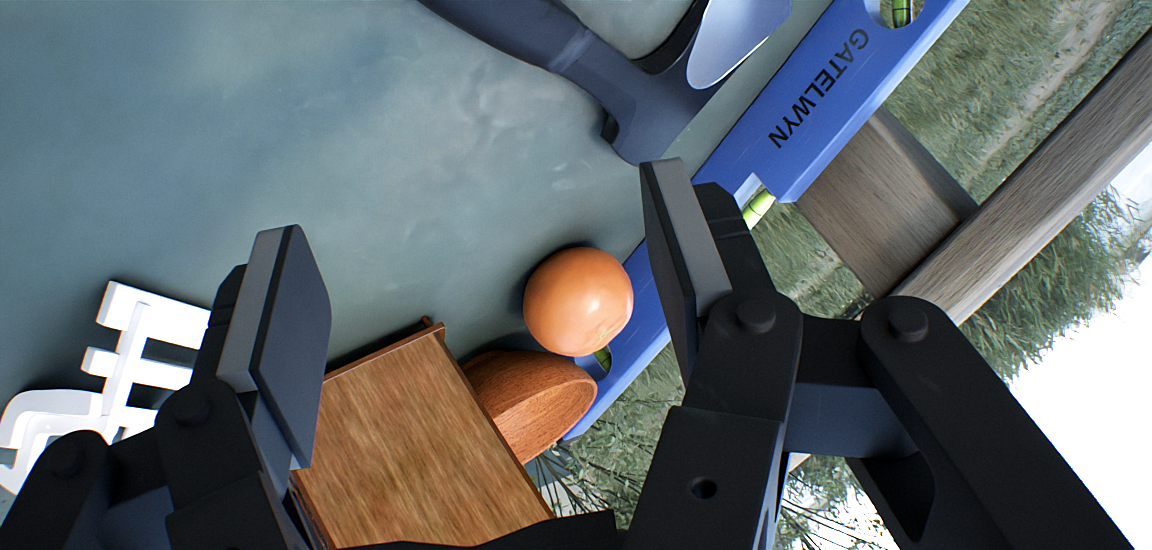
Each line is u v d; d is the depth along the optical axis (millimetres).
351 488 387
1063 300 10958
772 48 437
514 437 584
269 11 239
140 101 236
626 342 555
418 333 439
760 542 94
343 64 275
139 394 350
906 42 407
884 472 108
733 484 82
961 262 432
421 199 364
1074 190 388
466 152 356
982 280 425
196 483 97
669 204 129
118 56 219
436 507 390
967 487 83
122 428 362
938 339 99
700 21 360
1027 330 11828
